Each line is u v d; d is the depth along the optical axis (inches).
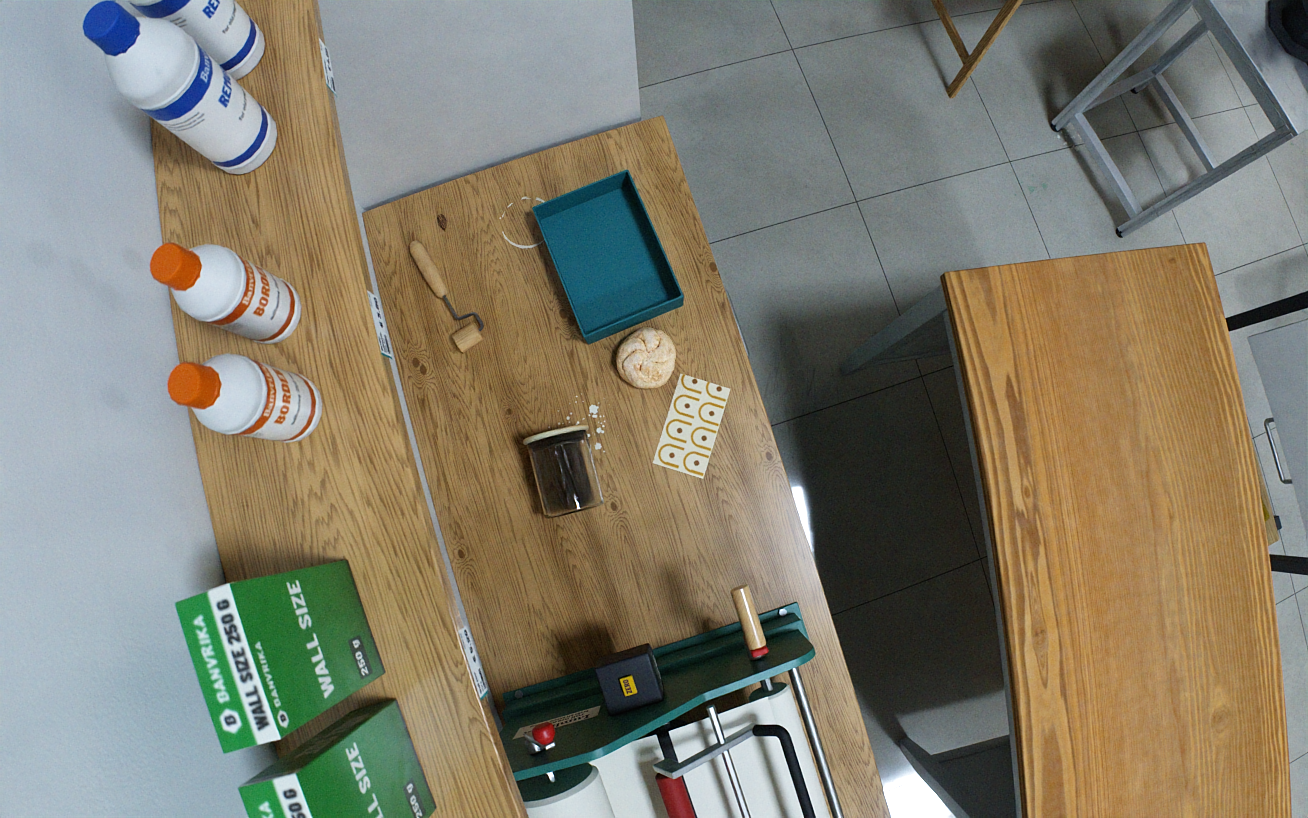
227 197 23.00
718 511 45.95
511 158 49.59
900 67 87.65
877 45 88.02
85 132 19.48
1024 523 45.78
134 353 19.99
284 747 20.83
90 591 15.45
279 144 23.22
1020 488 46.05
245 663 14.71
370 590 21.46
